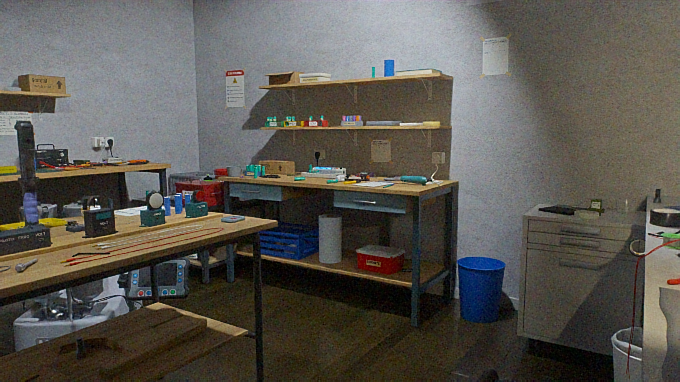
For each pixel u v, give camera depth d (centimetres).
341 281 338.5
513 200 277.7
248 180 309.7
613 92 244.0
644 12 232.8
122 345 152.2
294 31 350.8
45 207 220.6
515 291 282.8
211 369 213.9
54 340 161.9
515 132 272.9
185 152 410.5
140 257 121.8
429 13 293.1
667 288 98.9
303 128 327.9
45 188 315.8
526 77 266.4
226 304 294.3
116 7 349.0
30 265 111.6
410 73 283.9
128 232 142.9
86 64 333.3
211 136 411.5
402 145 313.0
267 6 362.2
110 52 347.6
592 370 210.8
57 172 265.1
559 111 259.0
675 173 233.1
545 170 266.3
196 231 148.7
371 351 231.0
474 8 277.8
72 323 220.9
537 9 259.3
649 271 111.5
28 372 137.2
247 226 156.7
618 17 239.0
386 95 315.4
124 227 149.8
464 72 285.2
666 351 71.1
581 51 249.9
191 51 408.7
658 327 79.8
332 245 303.9
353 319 270.3
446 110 294.0
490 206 285.5
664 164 235.2
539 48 261.0
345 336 248.0
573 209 227.2
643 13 233.1
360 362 220.0
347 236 344.9
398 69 308.6
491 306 262.1
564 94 256.7
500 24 270.9
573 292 211.8
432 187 260.6
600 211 215.9
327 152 346.4
